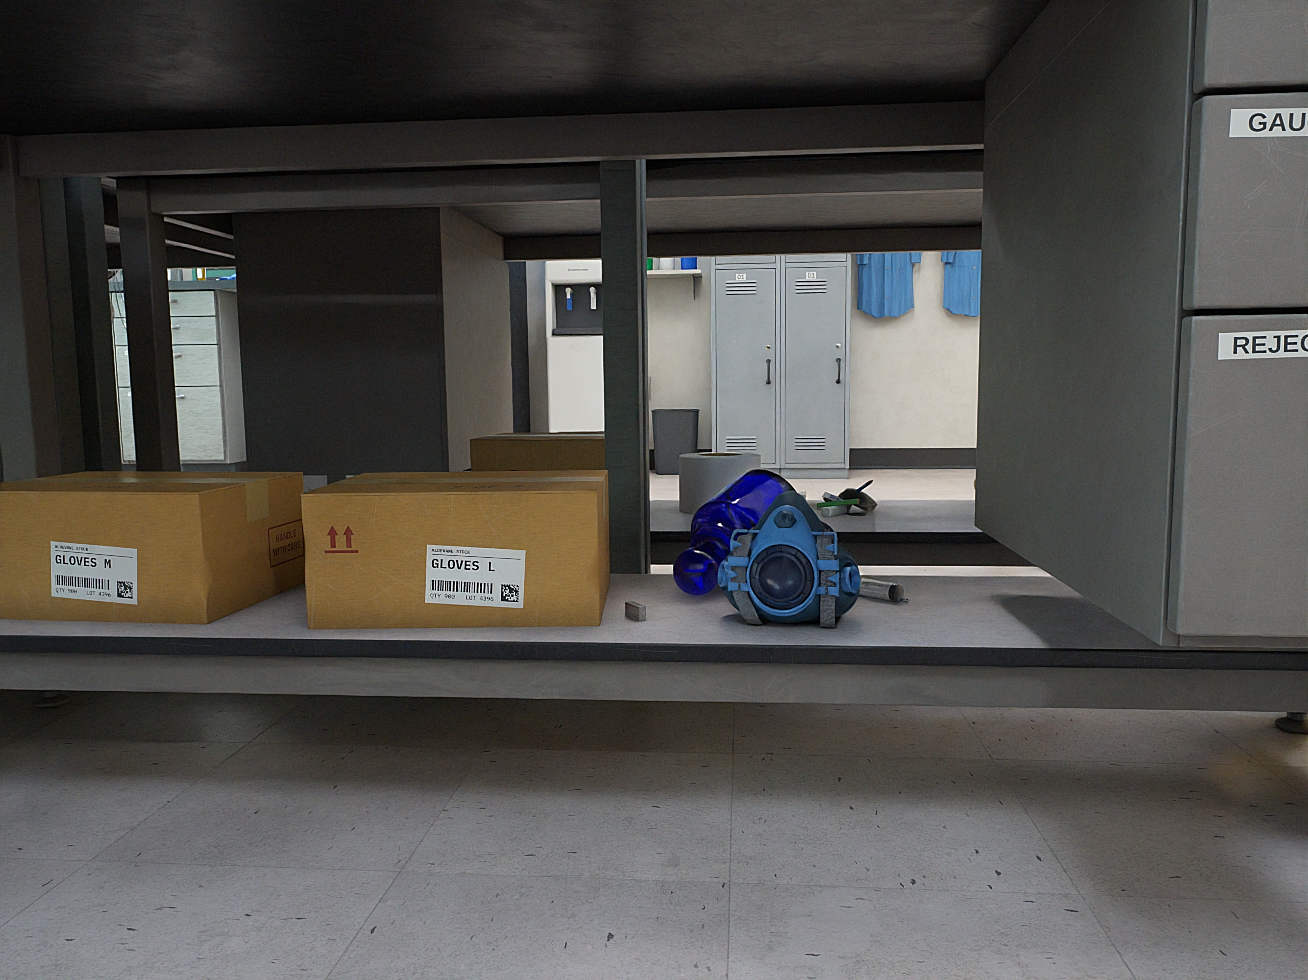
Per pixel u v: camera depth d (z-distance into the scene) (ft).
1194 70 1.955
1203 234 1.943
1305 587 2.002
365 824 3.295
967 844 3.105
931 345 15.232
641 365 4.530
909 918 2.687
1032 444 3.028
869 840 3.140
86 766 3.824
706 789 3.543
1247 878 2.877
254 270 6.045
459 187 5.058
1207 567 2.015
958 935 2.603
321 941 2.610
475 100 3.805
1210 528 2.005
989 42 3.209
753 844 3.122
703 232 7.349
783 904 2.765
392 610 3.282
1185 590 2.024
